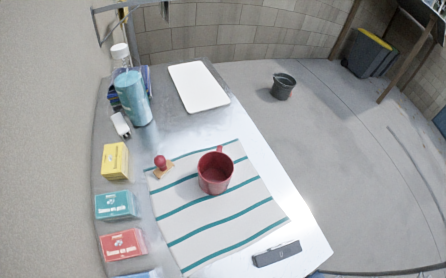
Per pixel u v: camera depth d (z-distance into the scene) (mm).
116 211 301
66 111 315
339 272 617
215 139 519
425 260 751
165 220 350
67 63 328
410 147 1974
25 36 134
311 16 2302
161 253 300
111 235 265
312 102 2157
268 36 2383
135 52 1549
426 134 2433
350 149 1718
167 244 315
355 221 1172
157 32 1682
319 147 1670
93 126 477
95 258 233
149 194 383
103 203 304
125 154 417
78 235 220
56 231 162
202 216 372
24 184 127
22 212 103
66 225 198
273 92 2047
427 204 1271
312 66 2934
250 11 1927
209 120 564
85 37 455
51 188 196
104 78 644
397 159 1738
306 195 1313
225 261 310
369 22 2850
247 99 1979
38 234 117
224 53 2347
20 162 130
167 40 1823
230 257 318
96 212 286
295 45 2746
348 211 1235
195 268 291
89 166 387
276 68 2594
